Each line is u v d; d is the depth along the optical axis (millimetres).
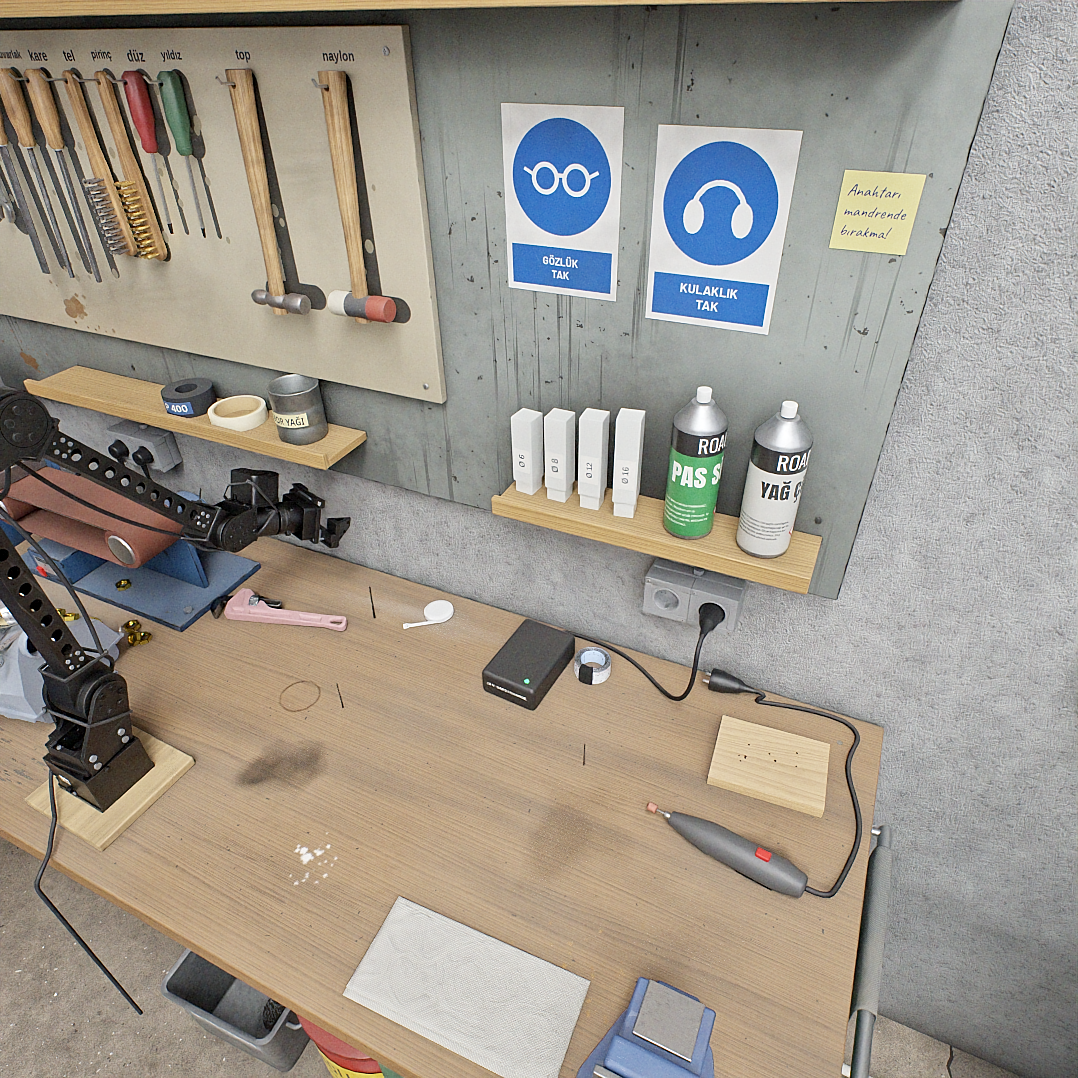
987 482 877
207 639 1324
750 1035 805
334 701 1201
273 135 974
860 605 1048
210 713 1186
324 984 855
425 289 1005
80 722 972
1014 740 1061
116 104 1046
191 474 1589
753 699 1189
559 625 1347
